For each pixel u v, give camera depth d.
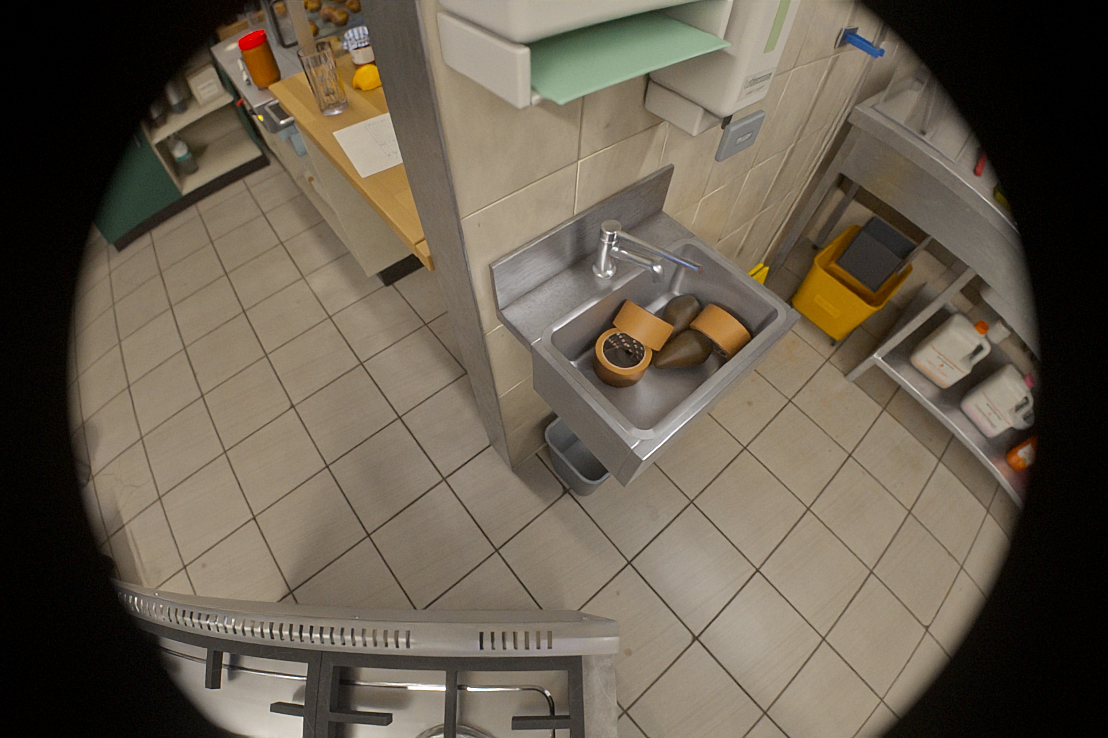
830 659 1.174
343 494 1.398
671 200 0.843
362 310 1.768
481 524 1.364
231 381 1.589
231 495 1.374
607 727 0.407
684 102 0.519
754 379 1.652
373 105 0.924
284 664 0.433
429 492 1.409
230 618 0.403
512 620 0.503
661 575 1.301
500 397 0.967
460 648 0.409
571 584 1.284
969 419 1.363
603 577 1.295
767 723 1.092
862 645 1.189
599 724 0.408
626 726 1.096
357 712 0.397
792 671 1.161
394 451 1.475
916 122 1.048
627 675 1.163
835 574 1.300
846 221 1.861
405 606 1.237
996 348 1.528
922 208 1.074
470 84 0.393
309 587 1.248
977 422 1.337
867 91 1.166
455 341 1.704
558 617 0.573
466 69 0.334
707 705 1.122
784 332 0.683
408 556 1.309
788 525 1.379
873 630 1.209
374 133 0.863
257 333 1.702
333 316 1.751
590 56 0.350
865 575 1.296
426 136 0.433
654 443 0.583
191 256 1.921
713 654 1.190
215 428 1.493
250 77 1.112
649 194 0.742
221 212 2.078
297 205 2.096
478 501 1.400
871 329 1.794
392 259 1.746
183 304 1.774
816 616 1.238
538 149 0.516
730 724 1.094
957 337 1.269
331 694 0.397
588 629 0.416
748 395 1.617
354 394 1.578
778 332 0.681
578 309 0.691
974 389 1.353
